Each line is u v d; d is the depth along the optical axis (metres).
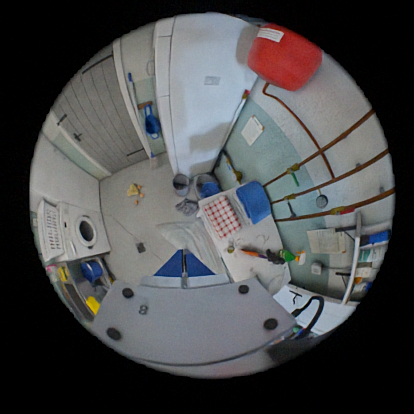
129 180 1.360
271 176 0.693
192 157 1.066
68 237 0.333
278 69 0.136
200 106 0.520
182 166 1.149
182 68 0.243
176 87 0.339
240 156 0.937
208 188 1.390
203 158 1.179
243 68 0.294
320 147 0.288
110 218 1.144
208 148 1.026
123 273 0.965
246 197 0.552
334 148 0.233
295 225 0.597
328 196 0.334
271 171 0.675
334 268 0.262
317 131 0.279
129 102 0.566
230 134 0.933
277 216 0.753
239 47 0.152
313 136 0.313
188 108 0.504
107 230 1.081
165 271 0.065
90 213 0.830
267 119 0.514
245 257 0.570
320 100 0.173
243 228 0.617
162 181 1.469
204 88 0.399
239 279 0.524
